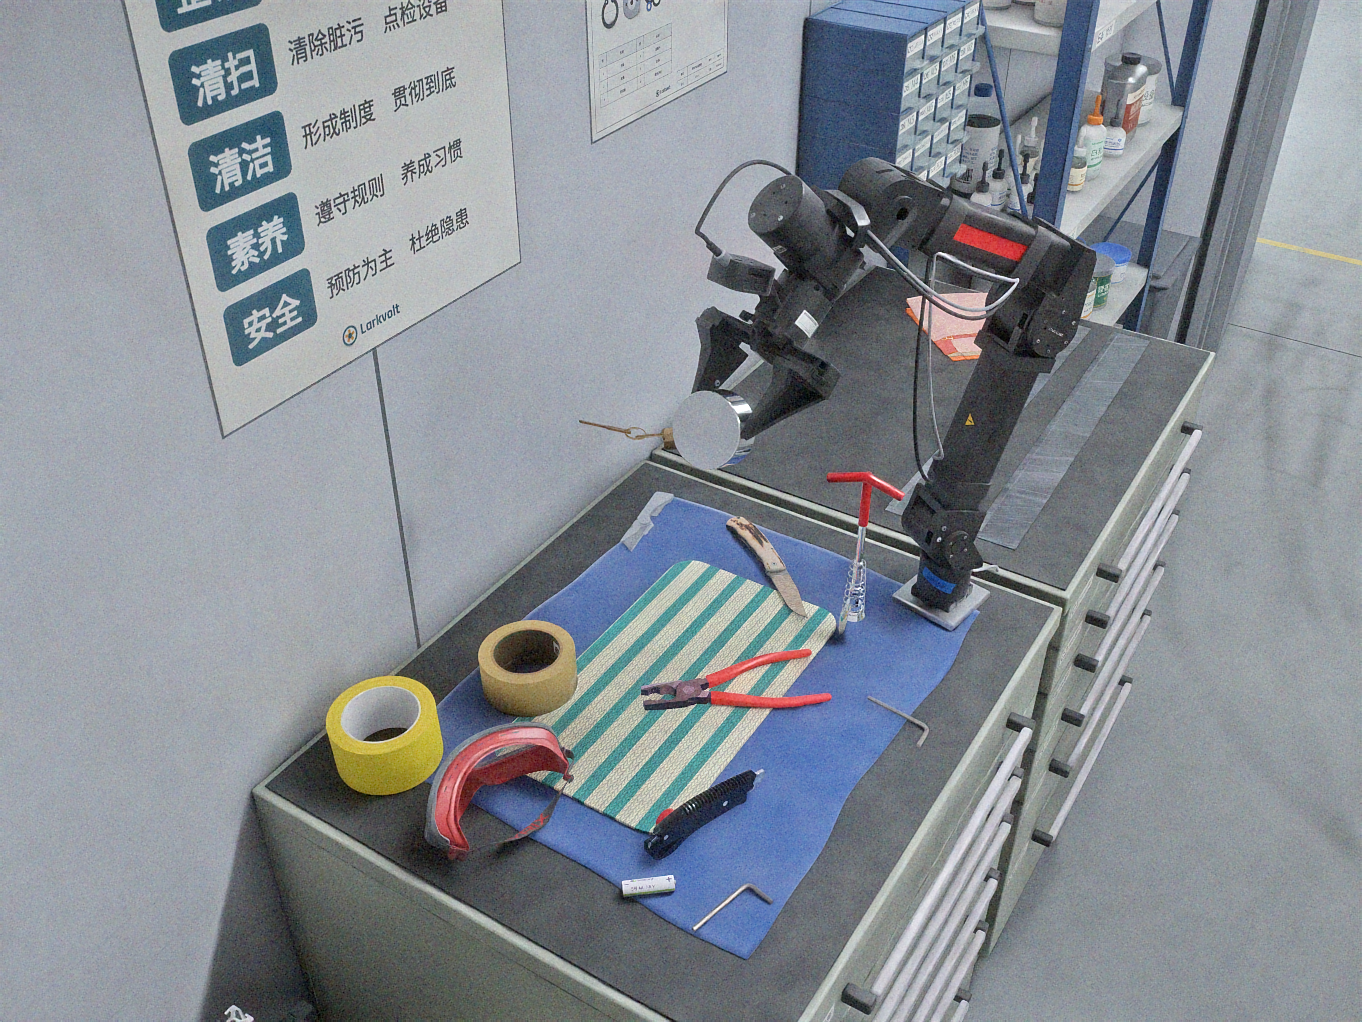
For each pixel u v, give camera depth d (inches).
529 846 49.33
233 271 42.89
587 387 64.21
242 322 43.93
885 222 46.11
